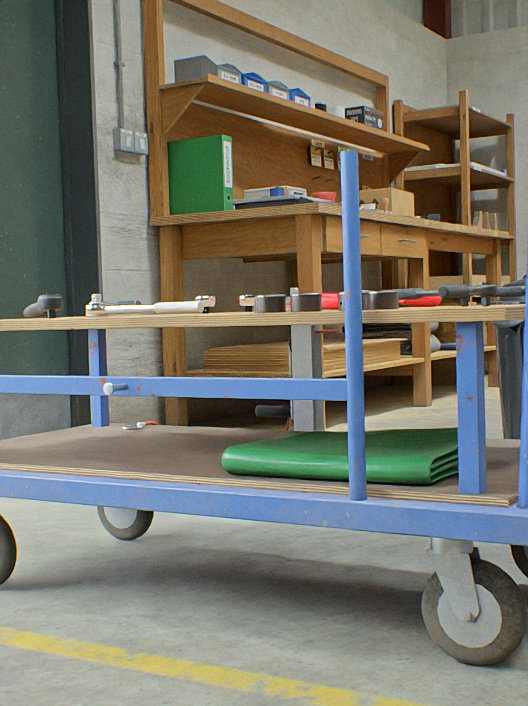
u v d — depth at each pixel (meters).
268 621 1.653
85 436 2.150
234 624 1.643
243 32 4.958
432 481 1.439
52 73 4.020
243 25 4.789
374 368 4.429
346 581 1.878
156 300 4.349
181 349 4.309
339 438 1.747
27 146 3.900
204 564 2.035
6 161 3.804
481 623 1.401
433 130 7.077
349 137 5.571
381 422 4.369
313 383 1.444
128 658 1.498
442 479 1.498
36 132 3.942
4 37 3.796
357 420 1.411
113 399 4.100
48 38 4.000
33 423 3.925
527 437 1.328
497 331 2.569
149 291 4.306
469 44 7.264
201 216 4.141
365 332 5.284
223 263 4.802
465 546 1.411
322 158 5.570
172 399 4.300
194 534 2.309
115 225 4.111
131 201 4.201
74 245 4.068
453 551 1.407
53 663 1.486
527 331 1.321
